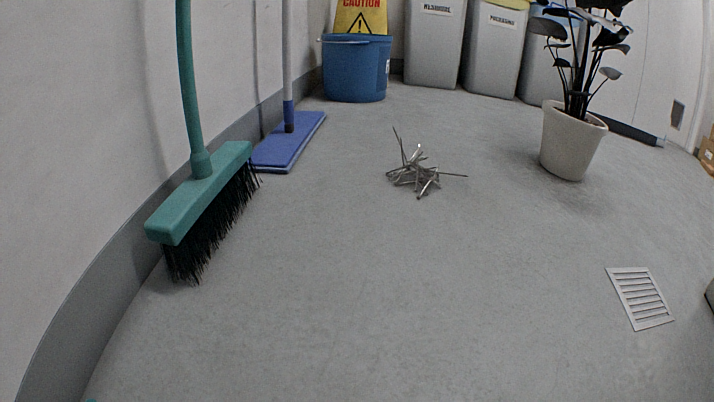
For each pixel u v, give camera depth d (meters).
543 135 0.725
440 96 1.296
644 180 0.777
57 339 0.174
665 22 0.761
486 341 0.330
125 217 0.330
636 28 0.875
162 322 0.319
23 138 0.134
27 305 0.138
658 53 0.898
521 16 1.137
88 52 0.201
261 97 0.772
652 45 0.889
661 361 0.240
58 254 0.200
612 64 1.045
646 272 0.402
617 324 0.321
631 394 0.218
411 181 0.599
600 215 0.567
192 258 0.399
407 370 0.302
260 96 0.764
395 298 0.389
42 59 0.131
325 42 1.024
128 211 0.336
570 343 0.311
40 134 0.160
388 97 1.211
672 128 1.546
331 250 0.460
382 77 1.100
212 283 0.387
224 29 0.508
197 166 0.400
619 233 0.510
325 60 1.071
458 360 0.311
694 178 0.949
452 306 0.378
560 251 0.466
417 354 0.320
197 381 0.263
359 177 0.645
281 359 0.305
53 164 0.188
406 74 1.422
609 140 1.116
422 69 1.390
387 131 0.876
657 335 0.282
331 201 0.568
